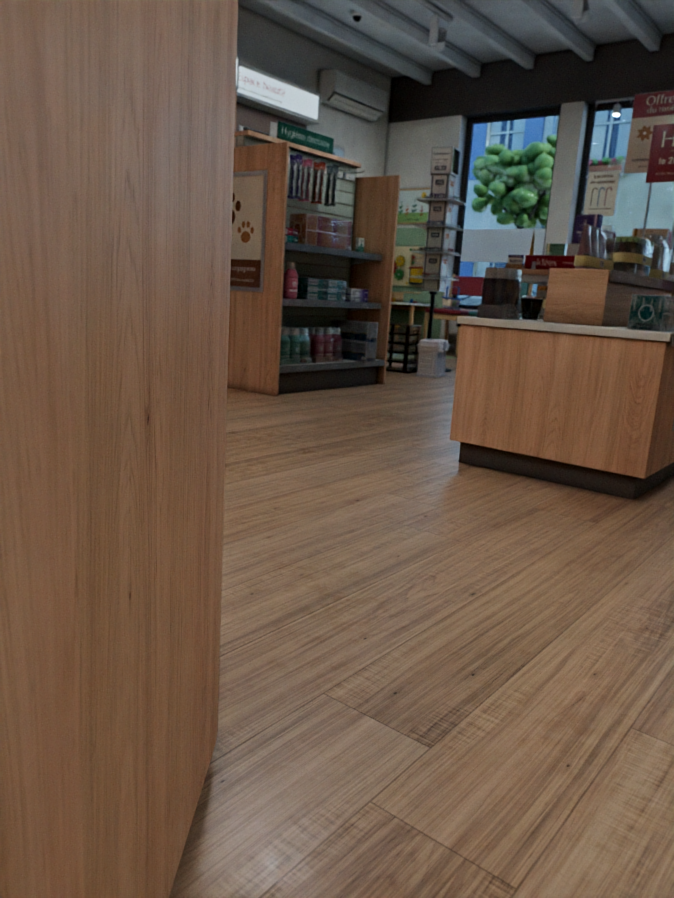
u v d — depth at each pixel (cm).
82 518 36.2
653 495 228.3
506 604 139.2
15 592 29.1
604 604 142.1
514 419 239.4
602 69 649.4
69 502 34.3
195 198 56.7
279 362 383.3
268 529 173.6
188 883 70.1
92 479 37.3
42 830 33.6
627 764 92.7
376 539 171.3
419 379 505.5
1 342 26.6
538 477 239.9
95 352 36.5
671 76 615.3
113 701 43.5
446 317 720.6
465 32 639.0
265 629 122.9
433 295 567.3
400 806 82.5
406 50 695.5
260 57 637.2
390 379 494.7
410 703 103.4
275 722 96.9
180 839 67.7
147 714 52.0
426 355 520.4
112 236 38.0
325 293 421.9
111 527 40.9
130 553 45.1
